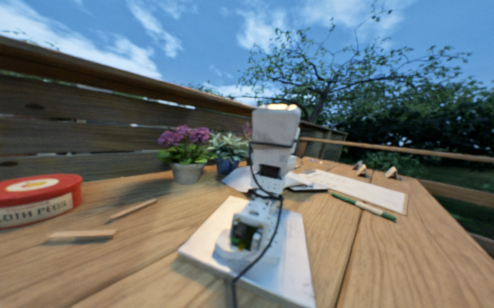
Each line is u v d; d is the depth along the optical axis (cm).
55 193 21.5
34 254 16.2
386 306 14.5
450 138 349.5
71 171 40.3
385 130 391.1
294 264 16.8
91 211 24.6
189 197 32.2
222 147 50.1
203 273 16.0
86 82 37.8
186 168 36.0
